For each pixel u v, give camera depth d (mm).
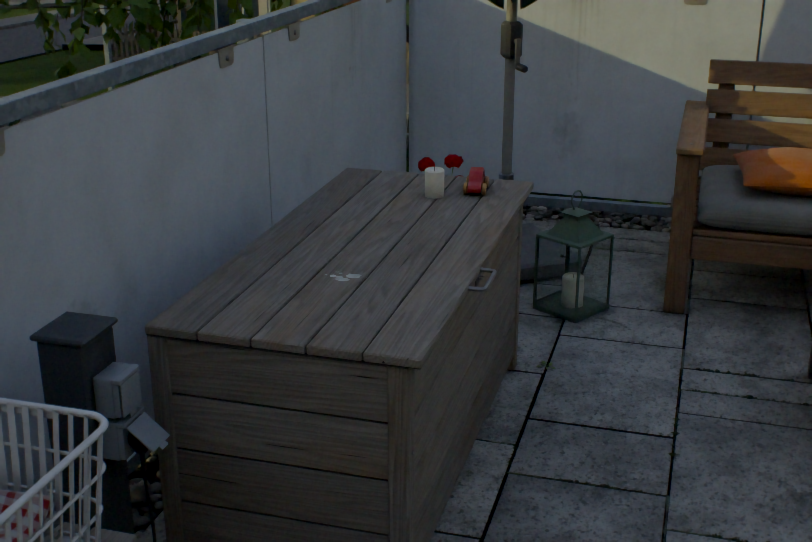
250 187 3171
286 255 2493
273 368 2082
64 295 2286
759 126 4009
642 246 4298
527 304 3731
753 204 3515
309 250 2525
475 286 2539
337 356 2014
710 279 3955
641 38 4345
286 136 3404
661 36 4321
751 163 3652
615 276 3986
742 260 3530
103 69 2358
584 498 2589
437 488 2357
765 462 2743
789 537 2438
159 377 2161
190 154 2782
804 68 3935
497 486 2638
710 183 3761
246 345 2063
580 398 3072
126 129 2463
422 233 2641
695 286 3889
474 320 2578
